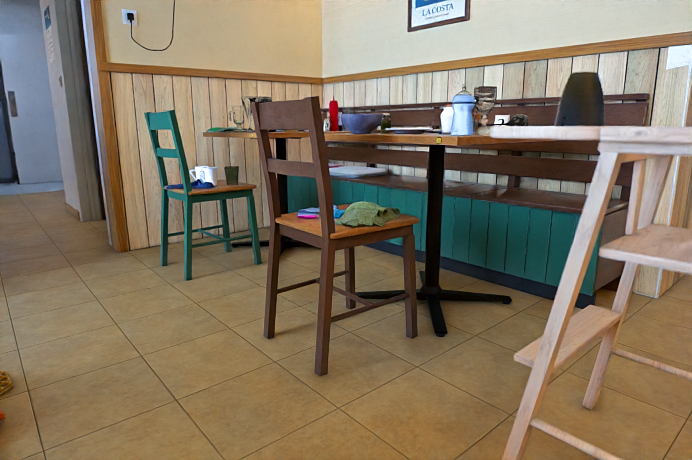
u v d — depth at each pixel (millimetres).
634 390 1302
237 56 3081
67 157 3801
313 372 1423
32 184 6254
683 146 647
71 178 3796
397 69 2946
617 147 716
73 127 3537
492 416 1198
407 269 1588
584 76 851
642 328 1702
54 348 1575
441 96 2735
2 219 3837
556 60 2180
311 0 3387
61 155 4038
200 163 3039
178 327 1745
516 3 2287
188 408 1240
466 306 1934
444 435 1126
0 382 1327
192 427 1160
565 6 2107
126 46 2619
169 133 2870
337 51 3396
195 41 2877
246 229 3358
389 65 3018
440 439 1111
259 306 1949
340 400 1276
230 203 3236
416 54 2831
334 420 1188
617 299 1091
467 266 2318
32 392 1308
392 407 1242
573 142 2117
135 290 2142
